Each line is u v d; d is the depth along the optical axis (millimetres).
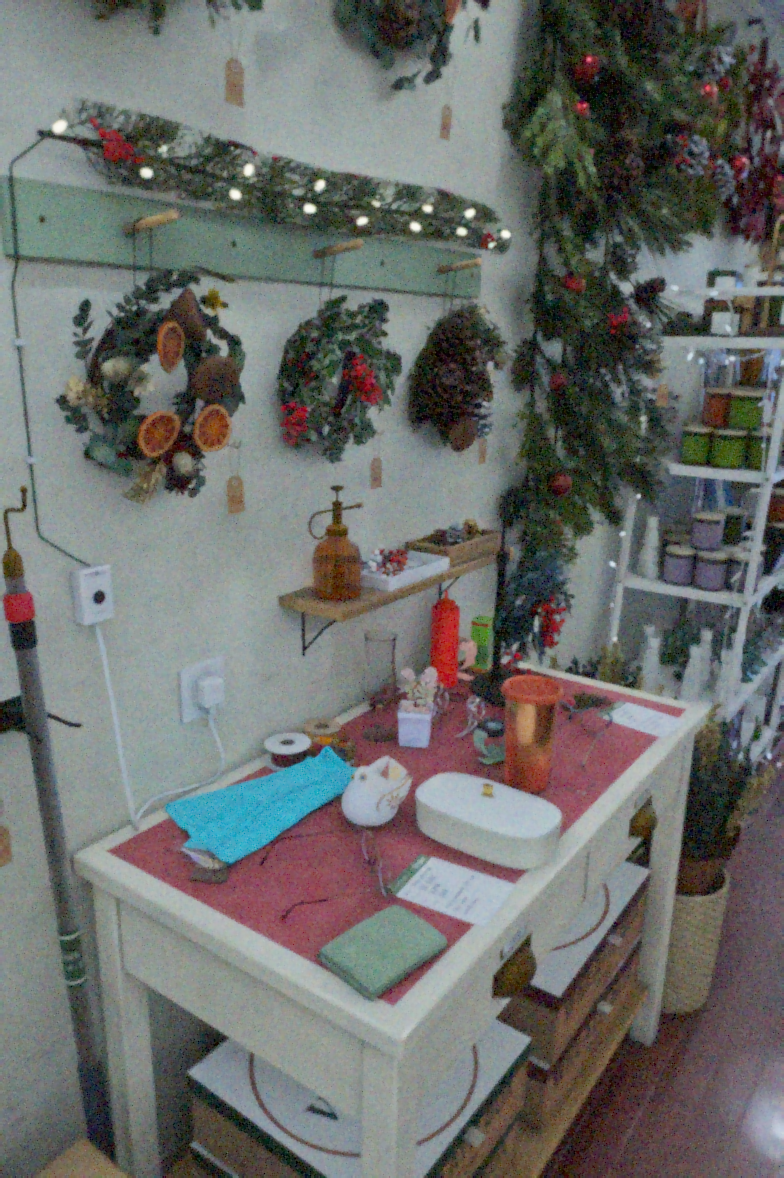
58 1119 1229
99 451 1030
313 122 1289
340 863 1129
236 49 1152
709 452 2318
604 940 1507
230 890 1070
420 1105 962
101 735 1171
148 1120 1263
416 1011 883
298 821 1224
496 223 1635
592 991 1513
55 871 1062
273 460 1347
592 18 1766
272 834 1173
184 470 1101
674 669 2703
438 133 1542
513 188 1780
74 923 1087
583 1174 1523
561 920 1228
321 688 1550
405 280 1510
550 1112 1457
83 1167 1017
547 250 1943
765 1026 1861
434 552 1613
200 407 1170
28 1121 1186
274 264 1251
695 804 1696
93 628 1130
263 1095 1202
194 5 1087
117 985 1173
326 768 1346
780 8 2841
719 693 2445
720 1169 1537
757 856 2477
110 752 1188
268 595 1393
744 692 2535
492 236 1588
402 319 1552
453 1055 1006
